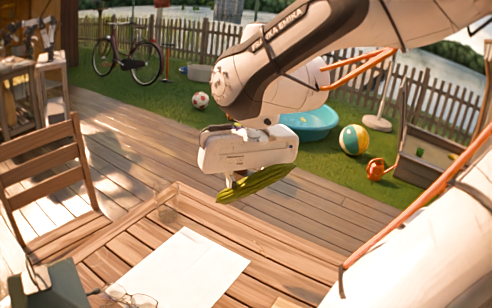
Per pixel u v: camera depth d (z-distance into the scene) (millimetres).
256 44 321
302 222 2036
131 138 2827
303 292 665
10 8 5505
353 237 1946
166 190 951
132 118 3248
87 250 688
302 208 2172
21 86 4243
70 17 4771
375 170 2573
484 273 157
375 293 203
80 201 1937
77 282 404
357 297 209
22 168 923
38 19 2061
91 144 2651
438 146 3340
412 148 3130
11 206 908
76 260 653
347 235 1956
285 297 650
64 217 1772
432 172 2485
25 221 1660
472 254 164
